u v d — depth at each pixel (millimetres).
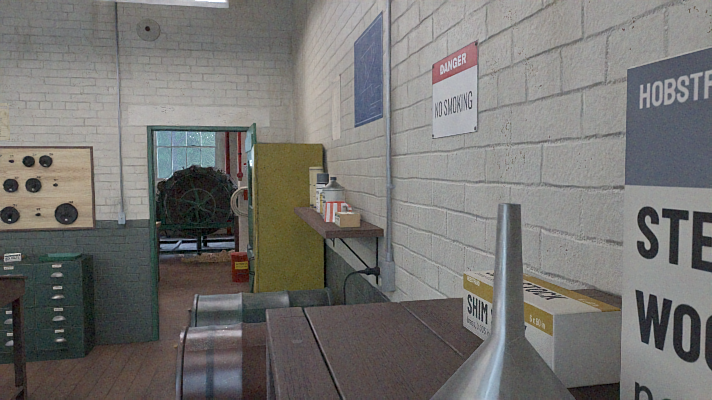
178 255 10246
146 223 5053
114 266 5012
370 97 2086
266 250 3212
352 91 2438
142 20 4935
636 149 302
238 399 1941
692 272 265
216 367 1960
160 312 6151
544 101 891
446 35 1311
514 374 266
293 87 5223
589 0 771
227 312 2550
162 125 5036
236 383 1950
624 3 701
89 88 4881
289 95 5281
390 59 1772
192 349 1994
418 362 463
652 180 290
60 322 4586
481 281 520
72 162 4875
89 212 4929
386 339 526
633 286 306
